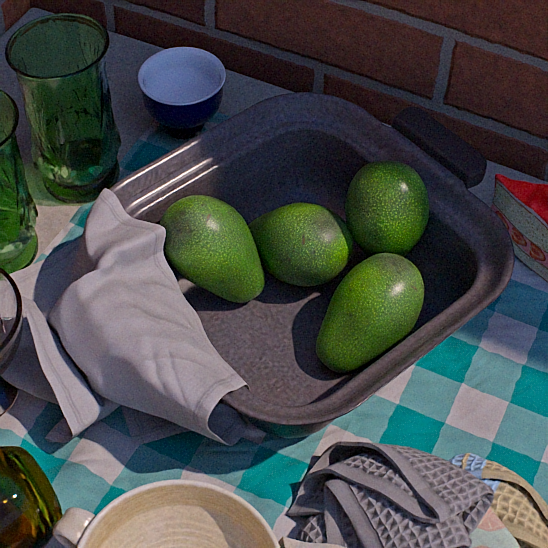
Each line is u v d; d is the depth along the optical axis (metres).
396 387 0.774
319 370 0.776
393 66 0.907
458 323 0.706
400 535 0.639
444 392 0.772
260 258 0.802
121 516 0.648
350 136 0.838
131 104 0.961
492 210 0.771
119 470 0.724
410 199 0.747
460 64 0.871
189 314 0.744
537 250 0.824
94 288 0.708
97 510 0.704
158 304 0.719
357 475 0.674
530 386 0.777
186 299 0.814
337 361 0.751
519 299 0.829
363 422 0.754
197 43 0.996
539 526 0.663
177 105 0.875
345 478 0.676
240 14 0.943
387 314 0.738
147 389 0.670
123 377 0.689
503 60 0.847
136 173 0.785
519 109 0.877
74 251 0.843
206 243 0.751
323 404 0.681
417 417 0.758
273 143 0.844
